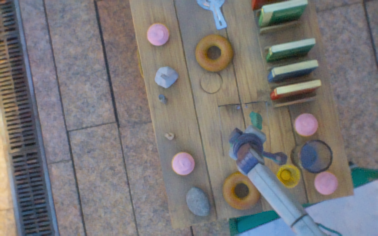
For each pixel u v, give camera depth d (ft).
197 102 4.991
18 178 7.619
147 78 5.037
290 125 4.917
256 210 4.896
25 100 7.989
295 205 3.574
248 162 3.786
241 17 5.006
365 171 6.259
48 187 7.578
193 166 4.840
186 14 5.045
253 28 4.992
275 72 4.407
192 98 4.998
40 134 7.629
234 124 4.955
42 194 7.900
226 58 4.882
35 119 7.647
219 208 4.921
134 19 5.078
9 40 8.101
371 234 5.320
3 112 7.688
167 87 5.019
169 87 5.017
